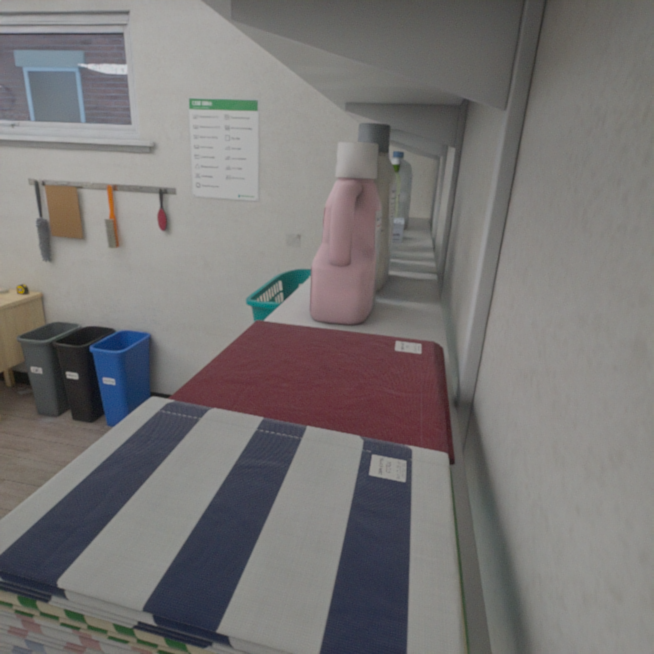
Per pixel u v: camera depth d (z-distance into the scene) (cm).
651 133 15.2
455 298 71.1
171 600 18.4
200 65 241.0
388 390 39.2
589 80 21.9
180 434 29.3
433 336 63.7
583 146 21.6
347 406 36.2
